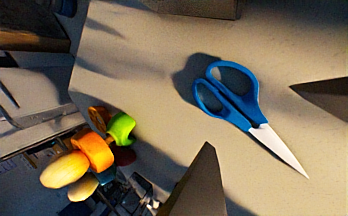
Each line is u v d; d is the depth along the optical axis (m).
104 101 0.221
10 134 1.234
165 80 0.120
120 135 0.174
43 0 1.029
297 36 0.060
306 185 0.090
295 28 0.059
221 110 0.098
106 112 0.226
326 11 0.052
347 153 0.069
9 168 2.846
